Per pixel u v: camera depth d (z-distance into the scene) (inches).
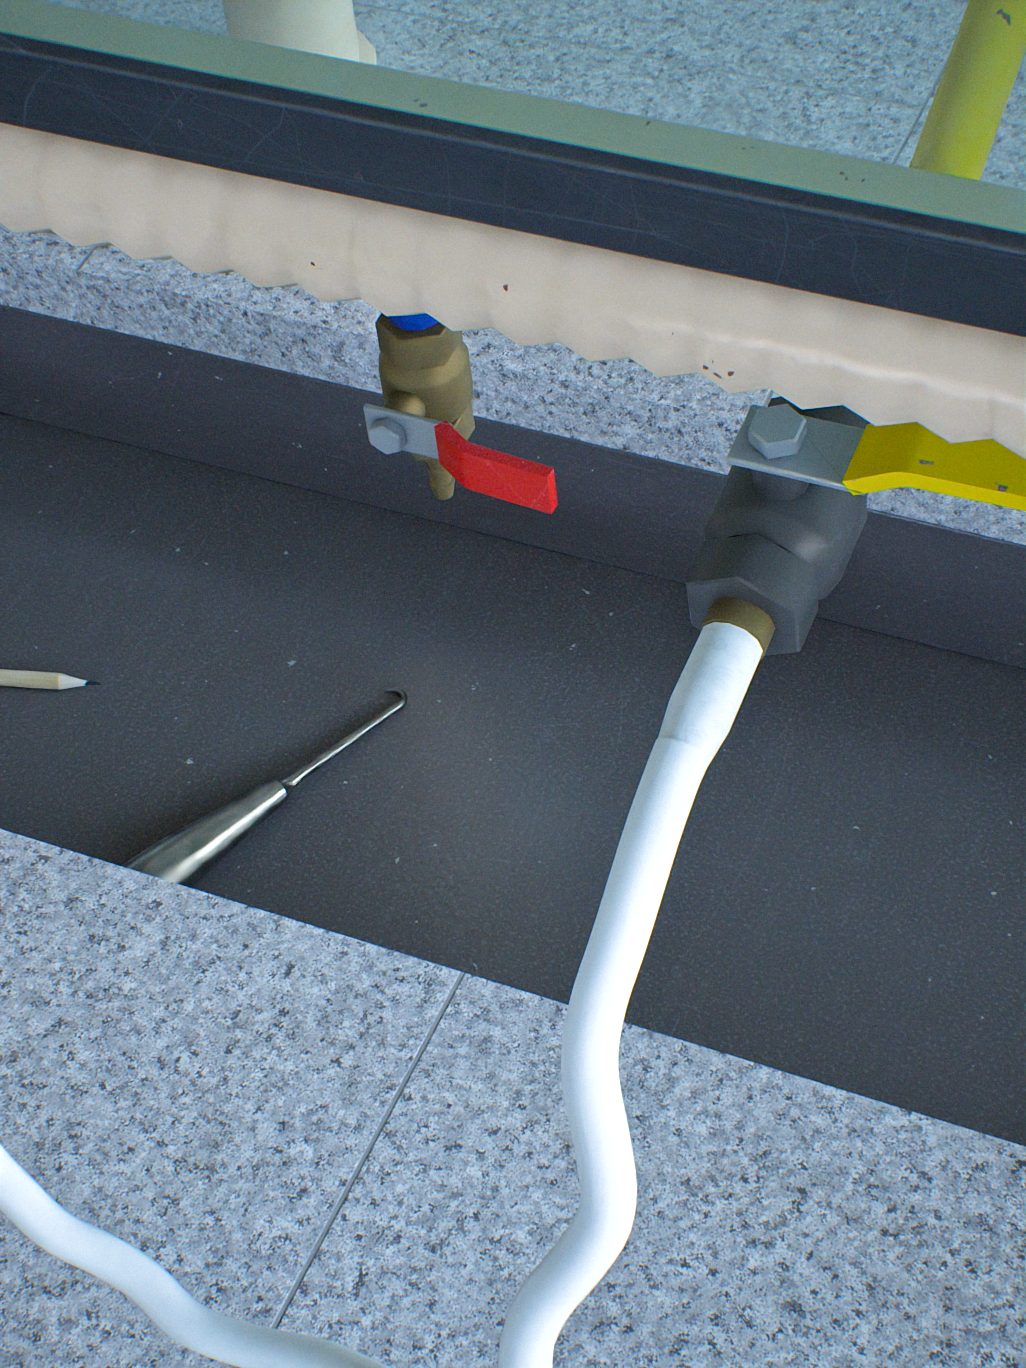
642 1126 32.64
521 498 33.19
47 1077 33.90
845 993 38.38
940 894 39.36
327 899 40.33
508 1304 31.24
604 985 21.59
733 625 22.40
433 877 40.42
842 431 22.33
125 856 41.22
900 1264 31.11
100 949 35.15
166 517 46.02
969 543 40.44
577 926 39.58
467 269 15.55
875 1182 31.84
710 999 38.52
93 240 16.65
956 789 40.60
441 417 34.33
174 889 35.68
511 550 44.75
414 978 34.39
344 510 45.73
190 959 34.91
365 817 41.30
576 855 40.44
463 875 40.39
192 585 44.89
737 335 14.99
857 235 14.28
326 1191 32.45
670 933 39.34
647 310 15.17
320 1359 28.32
